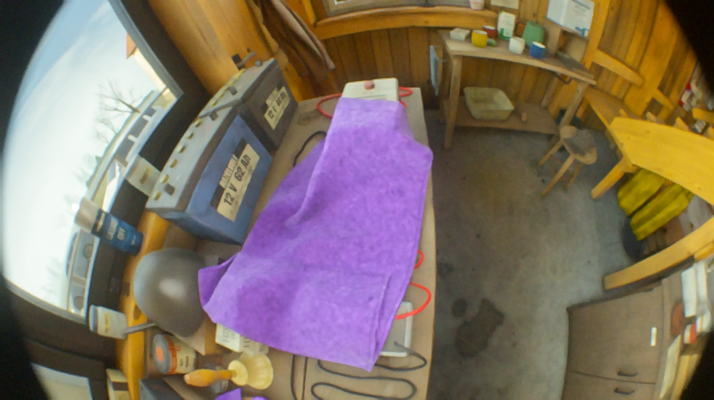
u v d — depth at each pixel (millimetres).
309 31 826
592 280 790
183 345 276
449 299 1024
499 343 840
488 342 861
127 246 263
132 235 278
